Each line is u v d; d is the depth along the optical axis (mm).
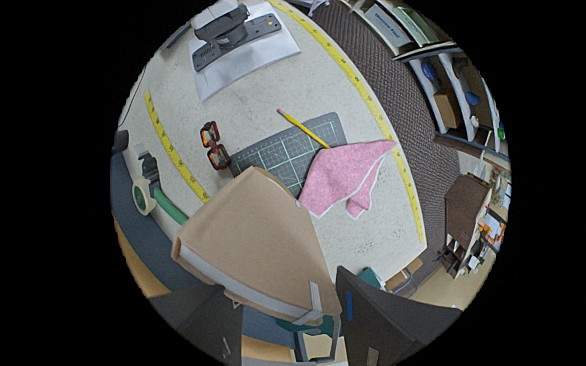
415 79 1124
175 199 306
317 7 755
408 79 1121
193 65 192
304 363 139
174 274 264
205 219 56
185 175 293
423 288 2427
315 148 322
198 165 295
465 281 1498
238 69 232
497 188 1764
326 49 255
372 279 415
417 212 434
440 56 542
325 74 277
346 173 321
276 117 294
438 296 1886
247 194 107
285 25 207
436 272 2486
